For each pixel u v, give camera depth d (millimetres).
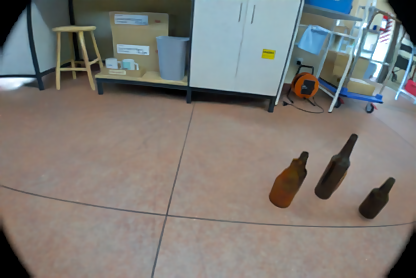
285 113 1445
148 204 648
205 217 629
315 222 646
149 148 911
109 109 1210
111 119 1106
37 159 756
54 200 605
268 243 570
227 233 588
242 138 1074
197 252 528
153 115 1199
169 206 651
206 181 767
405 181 877
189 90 1361
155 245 532
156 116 1192
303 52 1745
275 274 491
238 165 872
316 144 1103
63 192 639
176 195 693
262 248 555
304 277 486
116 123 1073
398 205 731
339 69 1769
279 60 1213
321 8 1171
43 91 1373
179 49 1229
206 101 1485
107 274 447
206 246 546
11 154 755
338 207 711
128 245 521
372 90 1618
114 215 595
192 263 501
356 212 693
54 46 1468
